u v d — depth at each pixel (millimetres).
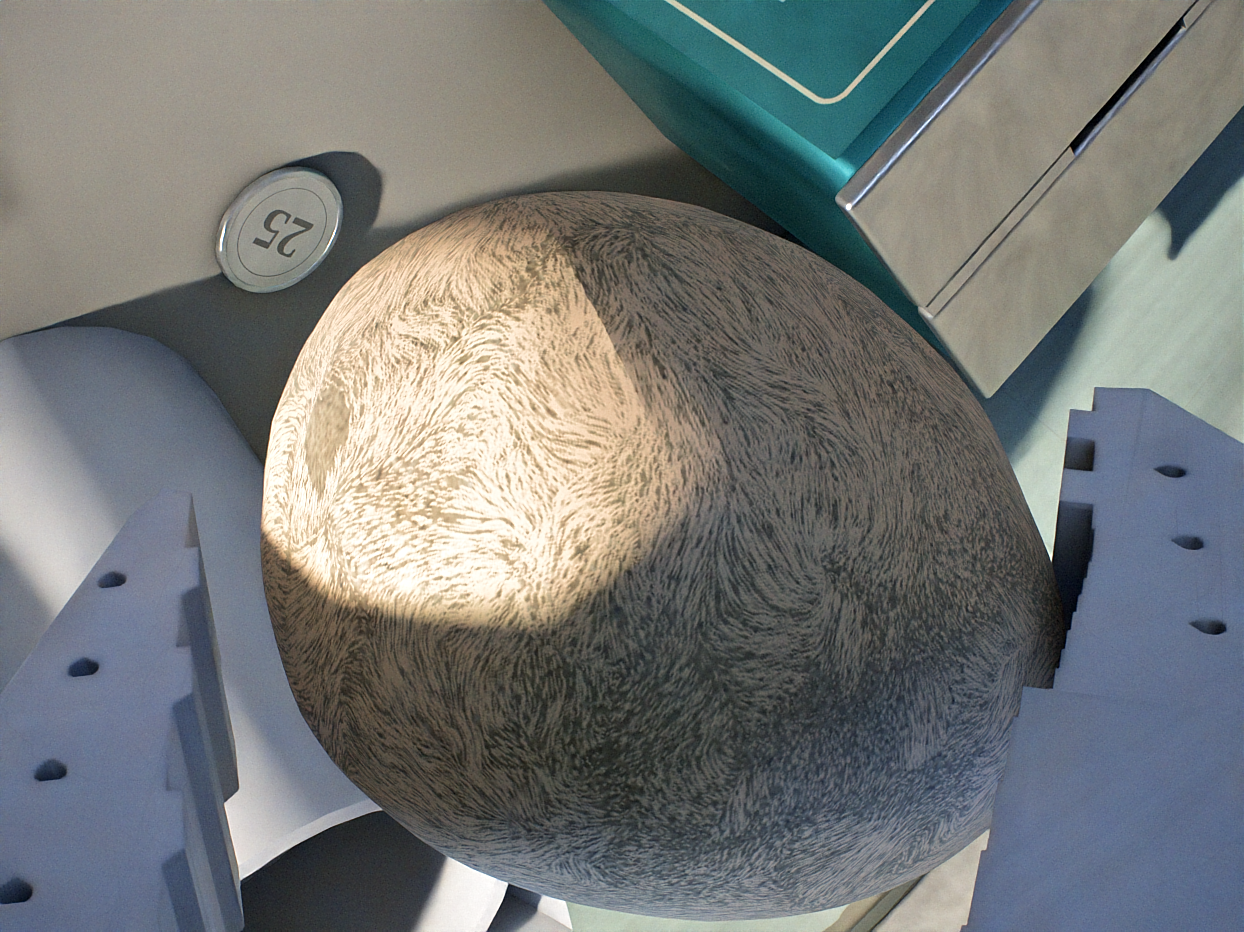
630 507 88
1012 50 249
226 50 277
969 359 295
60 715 94
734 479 90
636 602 88
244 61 280
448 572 91
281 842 228
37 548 257
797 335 97
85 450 269
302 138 298
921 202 258
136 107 272
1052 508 348
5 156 262
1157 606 98
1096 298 358
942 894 348
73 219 278
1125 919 62
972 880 346
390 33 295
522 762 89
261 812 231
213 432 290
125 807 86
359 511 94
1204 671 92
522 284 95
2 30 248
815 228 298
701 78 270
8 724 93
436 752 92
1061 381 355
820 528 91
